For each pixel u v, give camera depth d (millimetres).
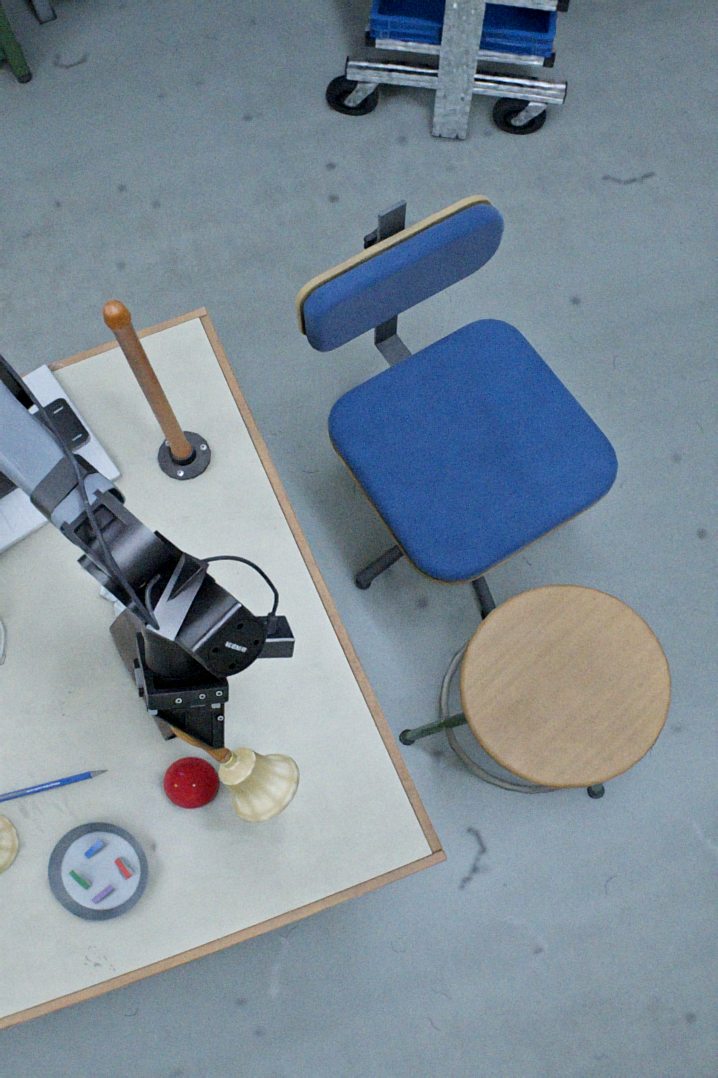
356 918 2012
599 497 1726
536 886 2030
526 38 2191
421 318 2370
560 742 1587
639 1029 1950
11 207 2454
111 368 1382
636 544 2225
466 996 1970
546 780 1568
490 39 2205
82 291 2389
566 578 2204
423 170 2481
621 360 2344
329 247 2421
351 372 2332
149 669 943
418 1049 1941
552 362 2341
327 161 2488
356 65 2345
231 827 1220
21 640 1280
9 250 2421
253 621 860
